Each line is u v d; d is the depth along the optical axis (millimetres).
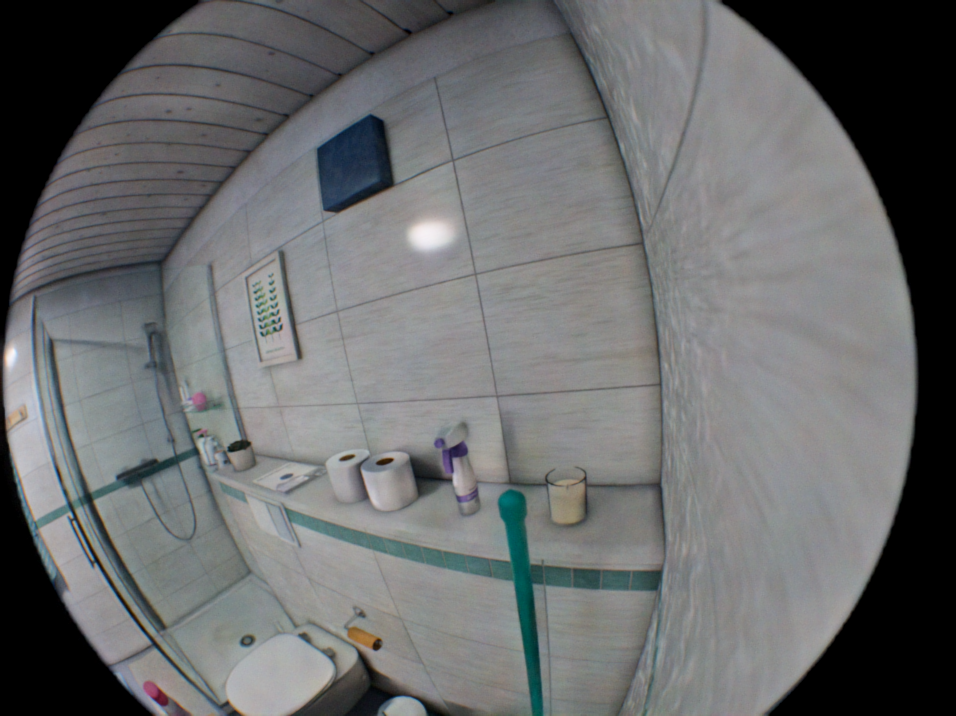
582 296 576
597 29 184
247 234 975
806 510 53
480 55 522
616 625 473
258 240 950
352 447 943
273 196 877
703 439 207
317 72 623
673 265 265
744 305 106
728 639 83
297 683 724
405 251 715
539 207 568
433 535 590
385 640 838
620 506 553
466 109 570
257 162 899
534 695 472
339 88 691
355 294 806
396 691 985
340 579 831
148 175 693
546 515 586
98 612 672
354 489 755
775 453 81
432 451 811
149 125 463
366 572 752
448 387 747
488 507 655
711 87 63
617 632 475
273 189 871
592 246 546
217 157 837
